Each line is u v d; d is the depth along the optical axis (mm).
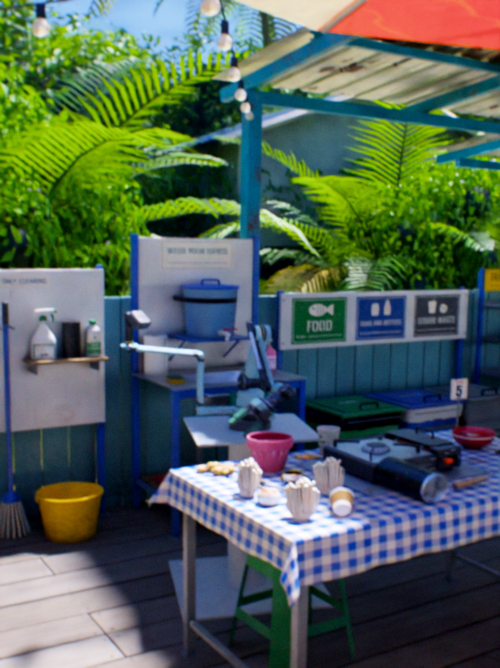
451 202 12527
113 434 4048
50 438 3878
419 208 12492
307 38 3783
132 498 4085
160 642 2719
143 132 8007
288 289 13557
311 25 1314
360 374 4836
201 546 3598
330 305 4557
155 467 4195
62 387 3797
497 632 2829
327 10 1266
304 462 2661
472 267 12975
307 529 2046
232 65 2527
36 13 1832
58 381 3783
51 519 3562
